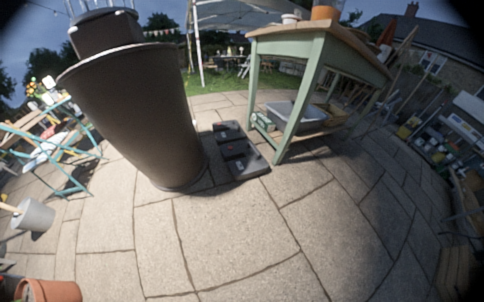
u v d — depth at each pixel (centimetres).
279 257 45.9
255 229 56.7
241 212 63.2
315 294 29.6
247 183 76.1
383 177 76.6
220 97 181.2
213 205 65.6
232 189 73.0
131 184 71.0
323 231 53.1
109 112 23.0
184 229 55.0
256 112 88.3
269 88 233.9
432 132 73.7
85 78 13.3
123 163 83.9
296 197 69.0
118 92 20.8
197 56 763.7
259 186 74.7
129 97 23.7
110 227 48.0
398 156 100.4
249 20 254.9
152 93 28.0
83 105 18.2
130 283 29.4
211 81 273.6
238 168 72.6
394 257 30.1
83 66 10.8
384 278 23.9
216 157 90.6
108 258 35.1
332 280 33.0
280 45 38.1
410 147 123.5
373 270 29.9
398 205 55.0
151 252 43.8
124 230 48.9
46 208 33.4
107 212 54.1
